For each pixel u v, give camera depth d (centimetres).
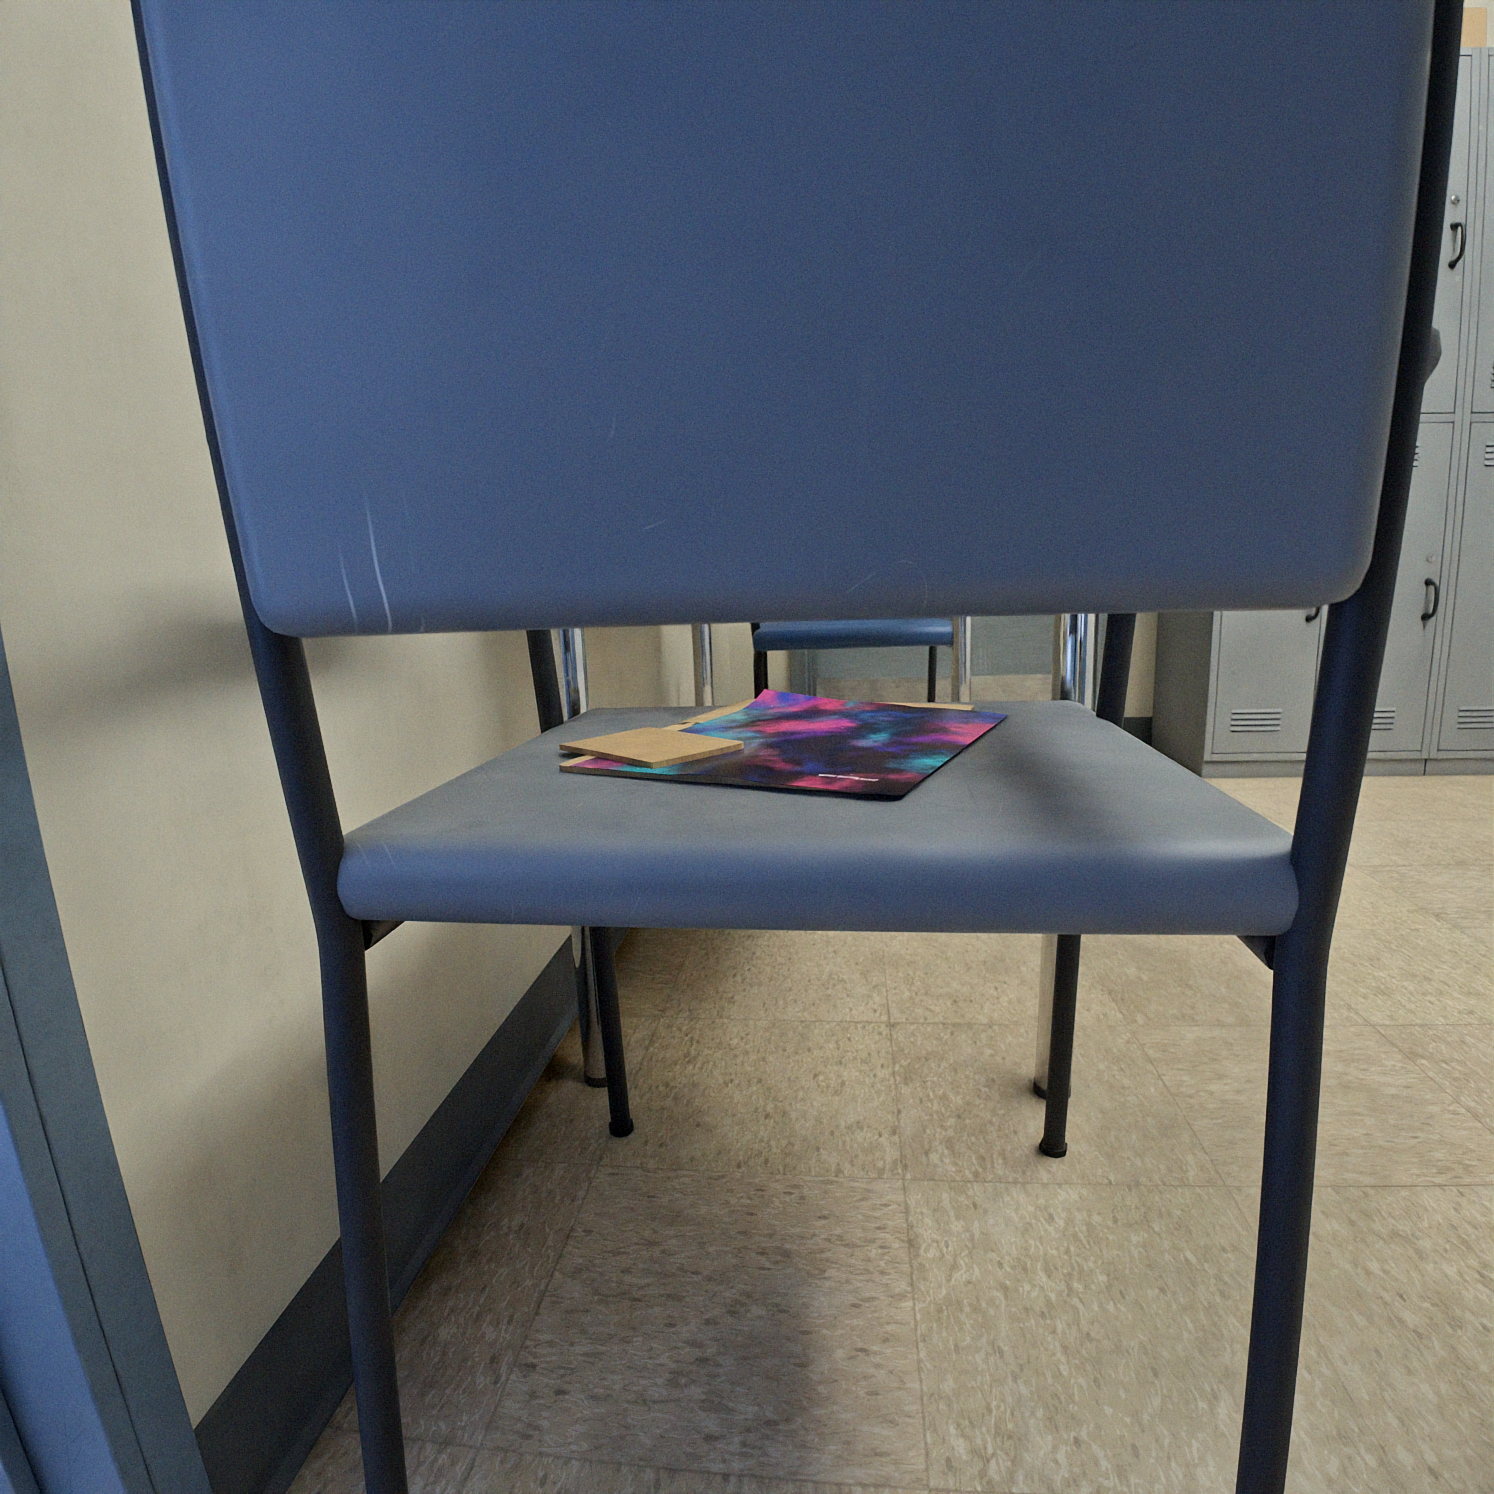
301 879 60.2
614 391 29.3
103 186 42.6
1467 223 193.8
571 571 31.6
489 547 31.7
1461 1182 76.3
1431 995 110.6
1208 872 35.5
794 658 277.1
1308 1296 65.5
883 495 29.3
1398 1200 74.8
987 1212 77.4
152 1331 43.6
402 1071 73.4
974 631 284.9
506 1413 59.2
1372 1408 55.5
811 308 27.7
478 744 90.2
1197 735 232.4
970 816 41.4
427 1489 53.6
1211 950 128.0
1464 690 216.3
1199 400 27.0
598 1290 70.3
